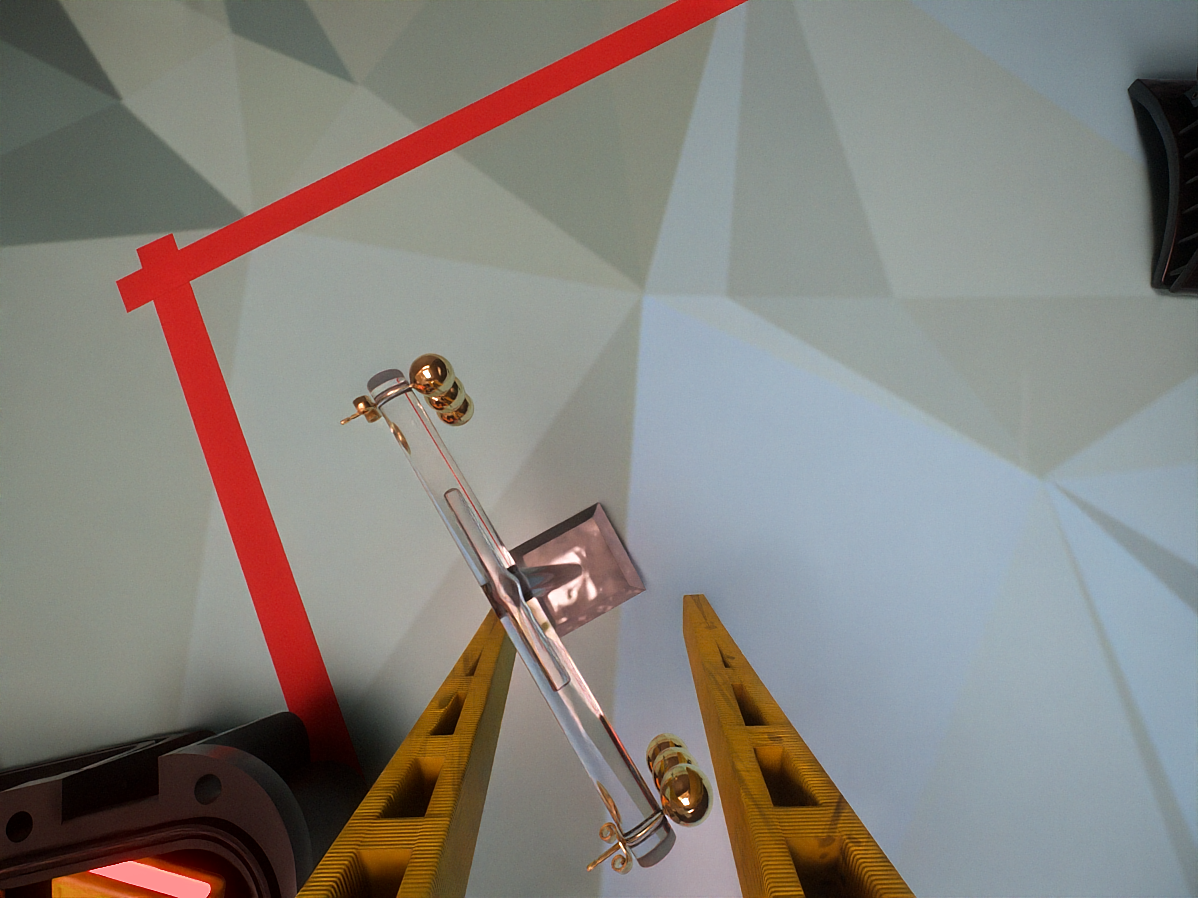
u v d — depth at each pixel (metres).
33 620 0.218
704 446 0.218
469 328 0.235
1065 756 0.188
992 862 0.182
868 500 0.210
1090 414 0.212
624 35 0.264
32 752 0.207
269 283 0.245
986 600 0.200
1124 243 0.227
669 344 0.228
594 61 0.262
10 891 0.192
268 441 0.229
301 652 0.209
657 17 0.265
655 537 0.211
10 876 0.137
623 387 0.225
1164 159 0.234
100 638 0.215
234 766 0.139
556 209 0.246
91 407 0.237
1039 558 0.202
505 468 0.221
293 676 0.207
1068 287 0.224
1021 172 0.237
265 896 0.130
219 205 0.256
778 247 0.235
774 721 0.067
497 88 0.262
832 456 0.214
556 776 0.195
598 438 0.221
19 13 0.289
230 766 0.139
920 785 0.188
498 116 0.258
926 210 0.235
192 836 0.137
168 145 0.265
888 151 0.243
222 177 0.259
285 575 0.216
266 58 0.274
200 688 0.209
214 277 0.248
